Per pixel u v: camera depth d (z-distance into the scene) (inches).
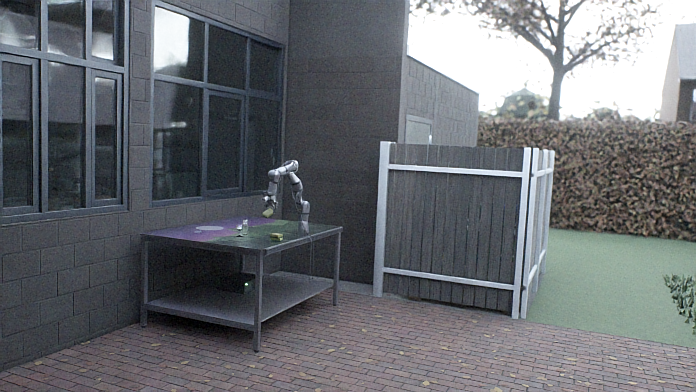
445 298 245.37
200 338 191.86
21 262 160.96
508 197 231.73
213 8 230.43
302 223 202.89
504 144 563.25
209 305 199.76
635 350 200.46
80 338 182.25
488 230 235.92
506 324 224.00
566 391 162.66
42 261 167.19
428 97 309.29
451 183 240.93
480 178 235.82
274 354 180.81
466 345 197.43
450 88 352.99
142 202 202.61
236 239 193.44
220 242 186.38
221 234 202.18
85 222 180.33
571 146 532.16
